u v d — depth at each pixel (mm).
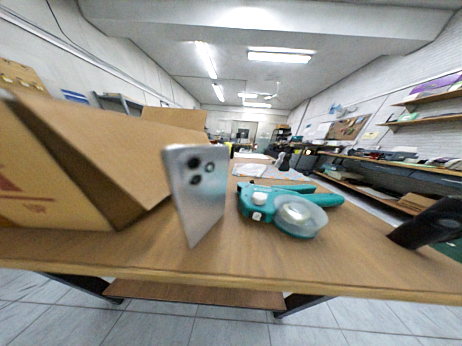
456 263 126
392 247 141
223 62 2162
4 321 362
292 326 394
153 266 102
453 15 1144
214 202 133
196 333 366
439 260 128
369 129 1765
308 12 1180
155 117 428
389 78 1598
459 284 106
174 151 62
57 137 80
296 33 1276
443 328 415
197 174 83
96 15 1261
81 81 1325
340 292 99
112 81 1625
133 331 361
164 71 2583
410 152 1137
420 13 1150
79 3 1220
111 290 351
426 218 126
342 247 136
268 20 1222
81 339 341
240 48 1802
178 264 105
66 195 99
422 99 1158
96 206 109
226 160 124
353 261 120
